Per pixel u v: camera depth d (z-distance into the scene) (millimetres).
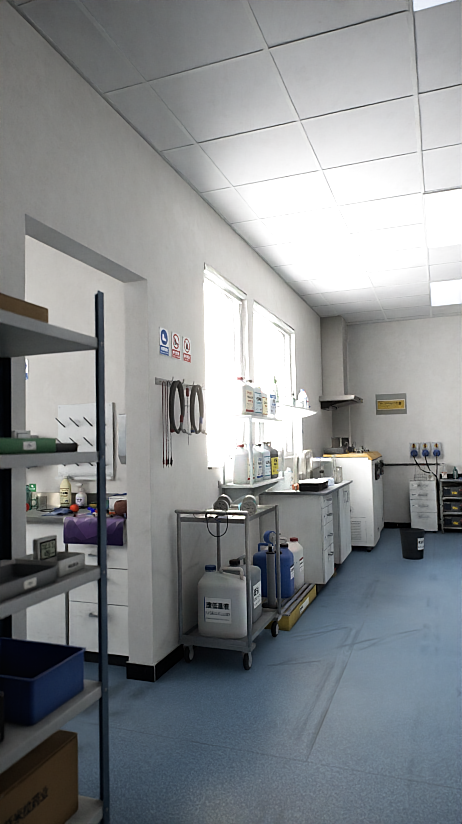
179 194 3623
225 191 3887
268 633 3795
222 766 2246
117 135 2926
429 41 2462
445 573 5369
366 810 1960
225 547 4150
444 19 2335
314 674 3112
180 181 3645
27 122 2271
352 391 8440
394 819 1911
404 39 2447
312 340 7354
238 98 2840
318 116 3007
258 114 2983
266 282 5432
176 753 2348
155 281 3265
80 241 2583
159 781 2155
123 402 3942
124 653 3203
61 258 4172
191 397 3589
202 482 3796
